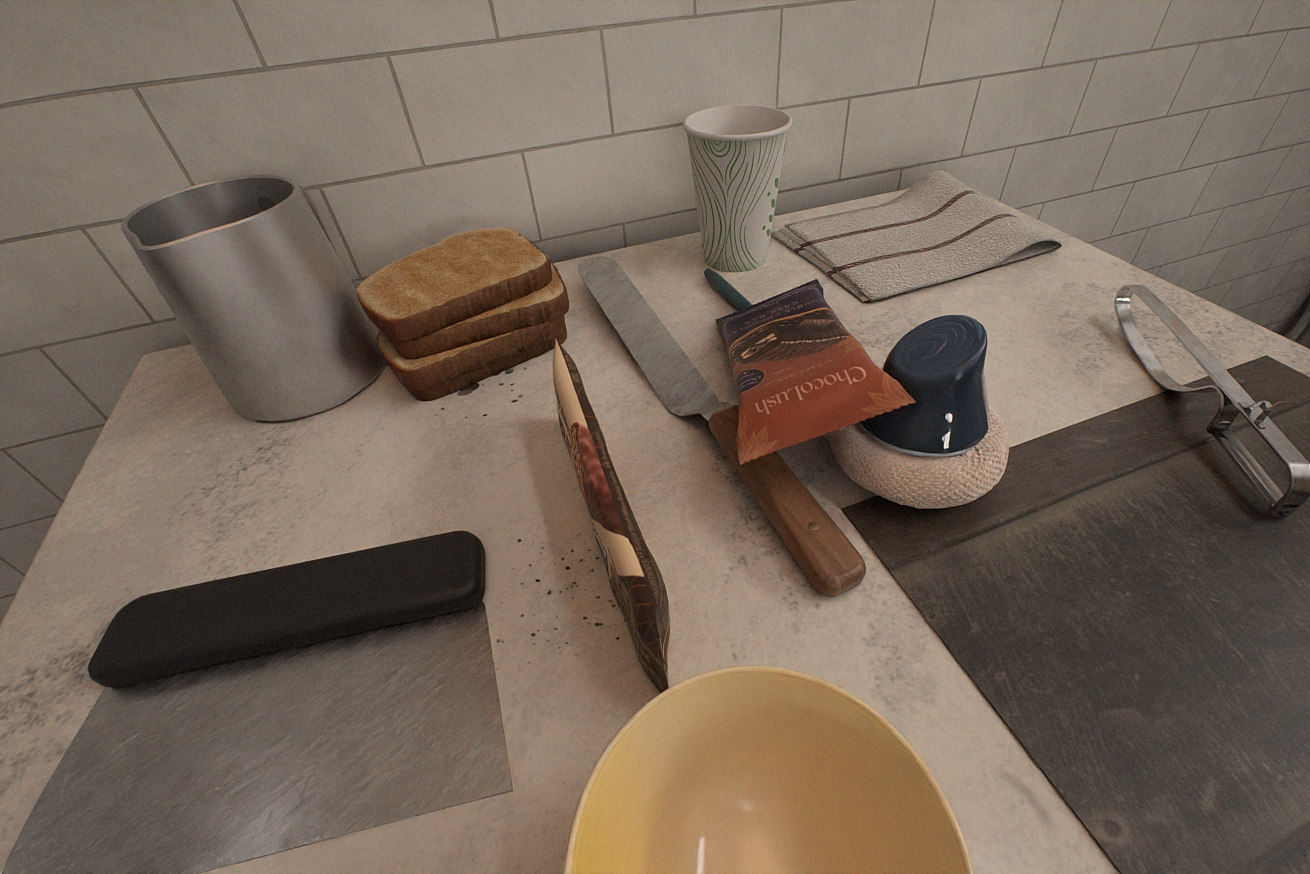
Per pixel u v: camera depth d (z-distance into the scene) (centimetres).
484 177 46.9
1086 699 22.3
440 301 35.3
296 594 25.8
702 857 18.6
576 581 27.5
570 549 28.8
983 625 24.7
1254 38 67.1
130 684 24.6
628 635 25.4
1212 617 24.5
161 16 34.7
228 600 25.8
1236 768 20.4
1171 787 20.0
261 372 34.3
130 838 20.4
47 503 50.3
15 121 35.1
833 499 30.4
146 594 26.4
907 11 50.8
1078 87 62.5
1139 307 42.1
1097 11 57.6
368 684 24.1
